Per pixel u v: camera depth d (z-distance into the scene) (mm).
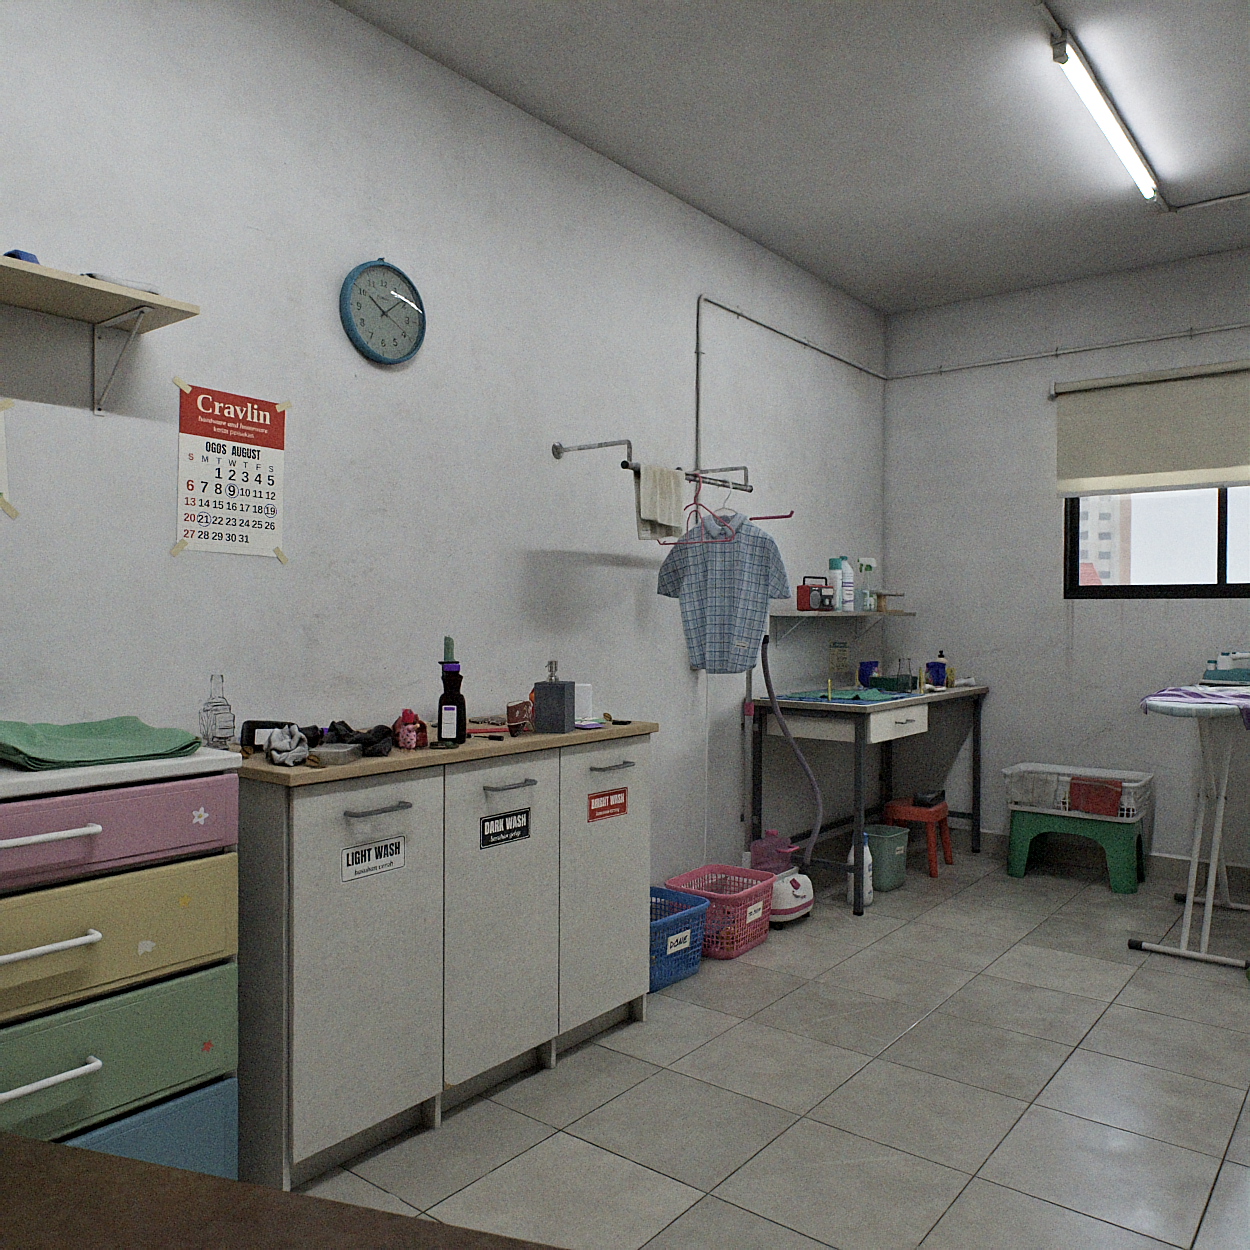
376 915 2122
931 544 5167
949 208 3909
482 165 3030
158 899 1794
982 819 5013
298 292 2538
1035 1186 2067
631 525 3621
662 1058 2654
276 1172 1987
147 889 1779
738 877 3739
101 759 1783
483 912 2366
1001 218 4005
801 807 4645
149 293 1990
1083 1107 2401
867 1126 2306
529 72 2942
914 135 3316
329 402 2614
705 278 3979
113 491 2183
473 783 2337
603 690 3506
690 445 3909
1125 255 4409
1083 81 2872
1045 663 4824
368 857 2104
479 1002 2358
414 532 2839
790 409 4527
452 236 2939
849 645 5021
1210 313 4392
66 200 2102
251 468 2439
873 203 3865
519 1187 2054
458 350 2962
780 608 4473
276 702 2501
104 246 2163
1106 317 4650
